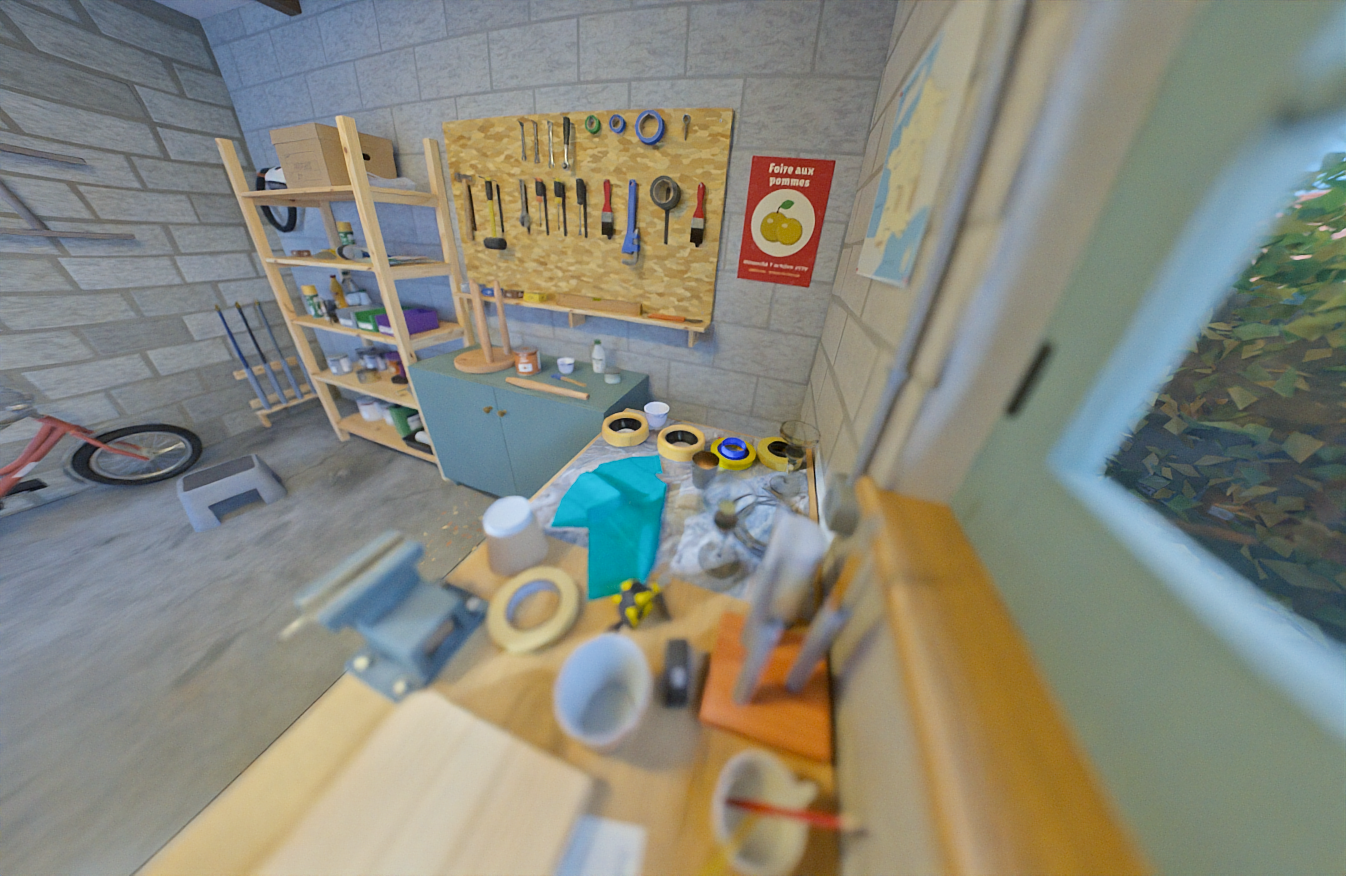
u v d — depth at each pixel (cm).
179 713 80.7
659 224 128.2
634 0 99.6
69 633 93.4
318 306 171.6
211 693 85.7
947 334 33.6
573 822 27.6
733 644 44.4
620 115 114.9
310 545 136.6
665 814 30.5
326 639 104.9
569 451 137.7
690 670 38.5
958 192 31.4
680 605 51.7
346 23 126.6
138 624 97.8
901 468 40.5
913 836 20.5
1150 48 19.9
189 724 79.2
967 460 37.7
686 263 131.8
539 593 51.1
